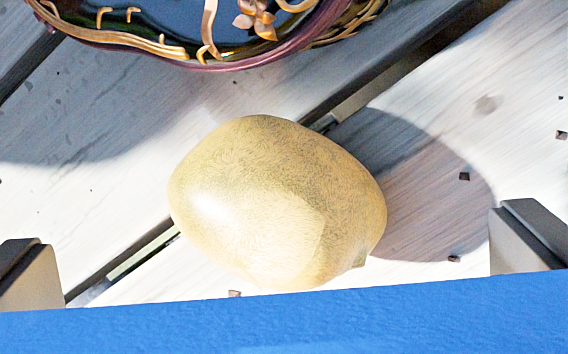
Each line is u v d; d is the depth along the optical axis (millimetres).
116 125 254
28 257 128
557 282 65
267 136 193
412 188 214
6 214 286
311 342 58
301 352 56
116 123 254
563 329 56
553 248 109
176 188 191
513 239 122
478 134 203
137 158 253
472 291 65
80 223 270
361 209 191
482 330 57
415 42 215
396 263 220
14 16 265
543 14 189
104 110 255
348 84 218
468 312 61
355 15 202
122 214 261
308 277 186
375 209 197
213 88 235
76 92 259
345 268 193
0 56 272
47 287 132
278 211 181
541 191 198
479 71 199
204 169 187
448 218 211
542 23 190
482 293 64
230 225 183
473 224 208
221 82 234
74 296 297
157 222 255
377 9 203
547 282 66
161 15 179
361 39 212
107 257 268
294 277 185
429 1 201
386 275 222
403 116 211
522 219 123
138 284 264
